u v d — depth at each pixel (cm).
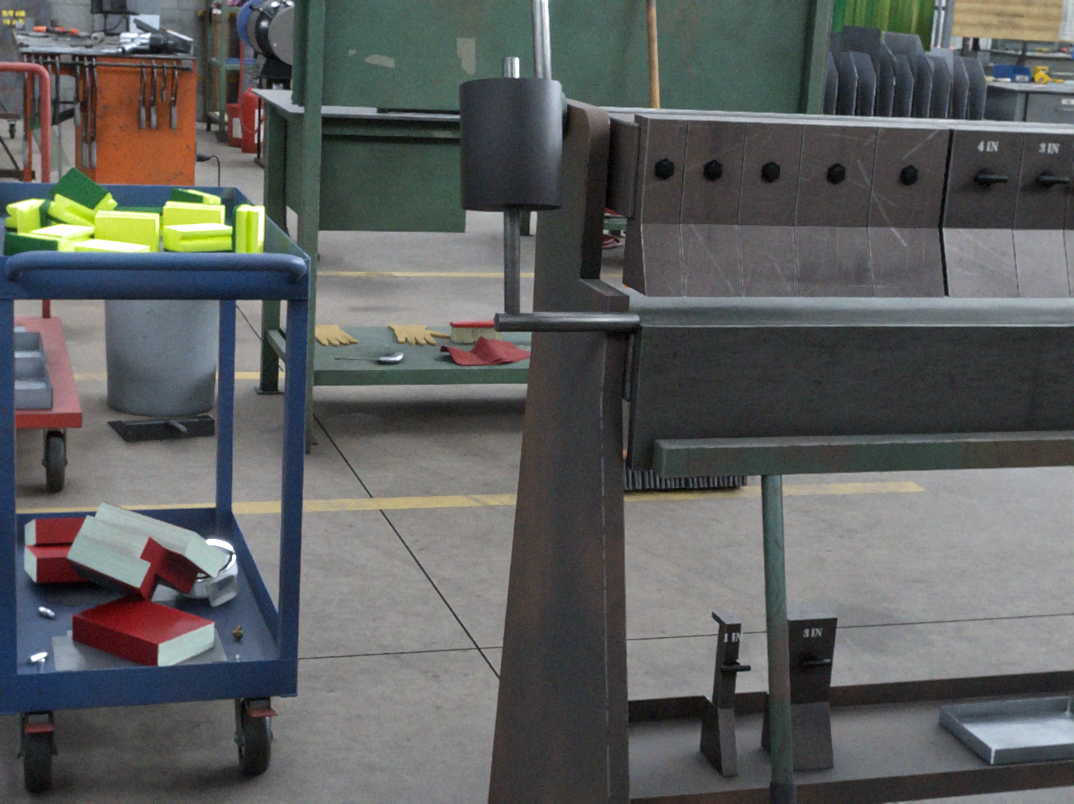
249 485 444.0
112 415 500.9
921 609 385.4
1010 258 228.5
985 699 275.8
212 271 262.1
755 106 492.5
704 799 230.6
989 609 388.0
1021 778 244.9
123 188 333.5
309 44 448.5
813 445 217.7
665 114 216.6
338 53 455.2
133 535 299.6
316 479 452.5
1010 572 413.6
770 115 234.8
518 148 202.3
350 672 332.7
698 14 481.0
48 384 432.2
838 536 432.5
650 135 211.6
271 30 699.8
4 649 267.2
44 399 417.9
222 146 1180.5
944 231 226.3
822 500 461.6
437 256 800.2
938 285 224.8
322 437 491.7
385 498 440.1
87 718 306.3
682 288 214.3
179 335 497.5
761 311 224.7
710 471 214.4
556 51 471.9
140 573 293.7
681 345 213.1
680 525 433.4
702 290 215.0
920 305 235.9
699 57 484.1
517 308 207.9
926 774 240.0
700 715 262.1
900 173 222.6
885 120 239.8
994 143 225.4
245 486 442.9
